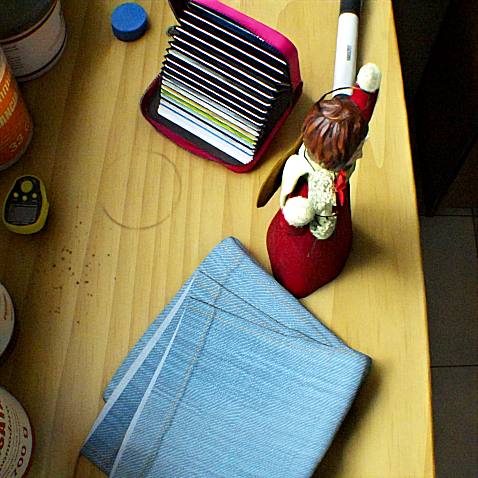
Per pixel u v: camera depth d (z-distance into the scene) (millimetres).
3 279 487
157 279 487
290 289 478
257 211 506
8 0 491
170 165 520
